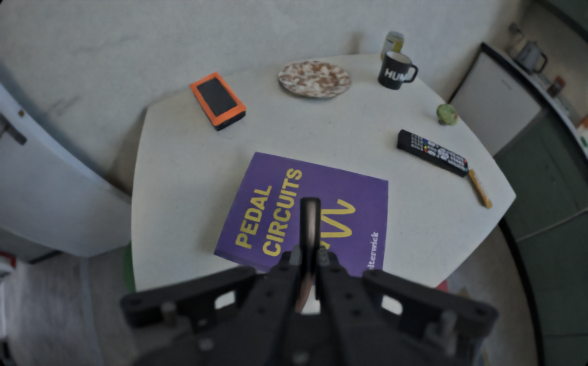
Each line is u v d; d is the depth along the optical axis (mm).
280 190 292
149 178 329
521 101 551
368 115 408
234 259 241
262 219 270
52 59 165
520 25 457
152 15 268
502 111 708
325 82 465
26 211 285
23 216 281
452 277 827
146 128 406
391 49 489
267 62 533
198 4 302
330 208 277
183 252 261
